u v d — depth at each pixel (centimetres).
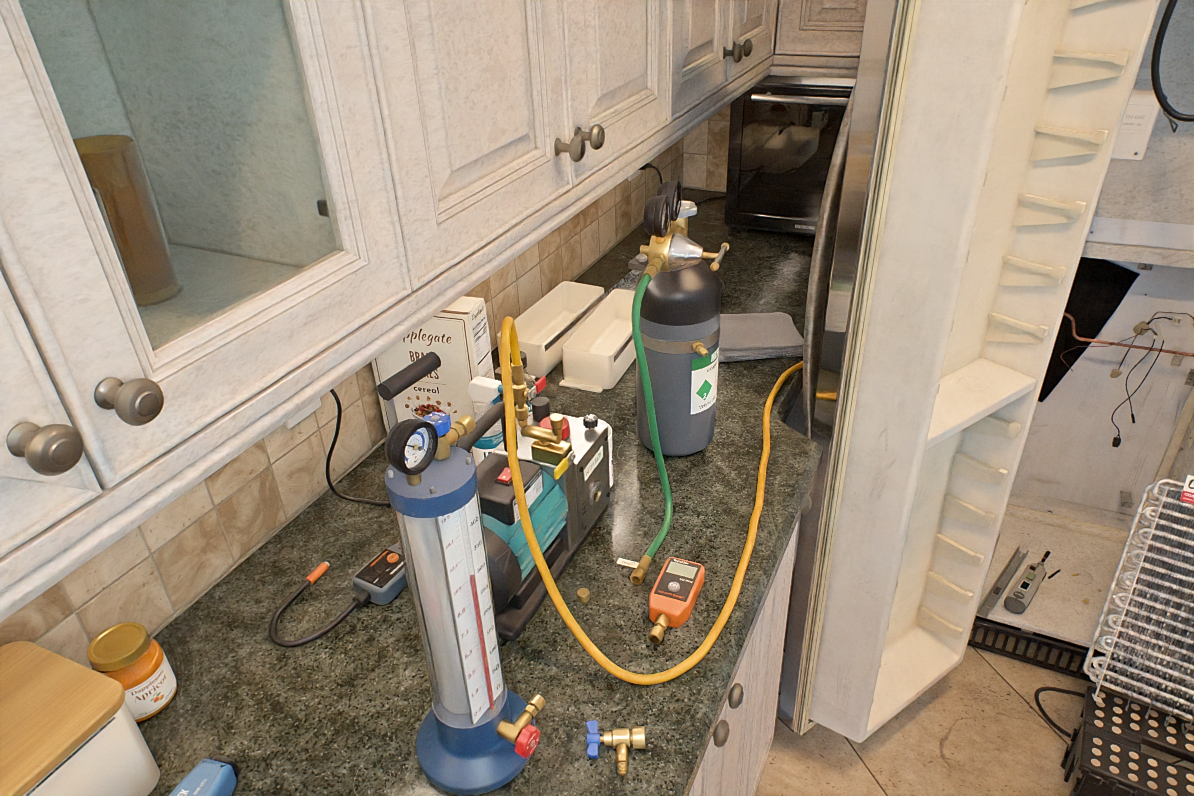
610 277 200.9
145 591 105.8
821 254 133.7
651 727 93.4
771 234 221.0
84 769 81.1
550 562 111.8
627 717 94.7
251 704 98.4
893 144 114.9
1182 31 172.5
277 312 70.7
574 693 97.7
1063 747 191.1
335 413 131.3
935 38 108.0
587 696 97.3
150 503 63.7
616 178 129.6
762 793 183.5
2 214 50.2
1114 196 191.6
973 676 208.1
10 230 50.8
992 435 163.7
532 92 103.1
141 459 61.6
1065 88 132.5
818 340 142.3
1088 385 222.5
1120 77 126.2
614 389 156.1
